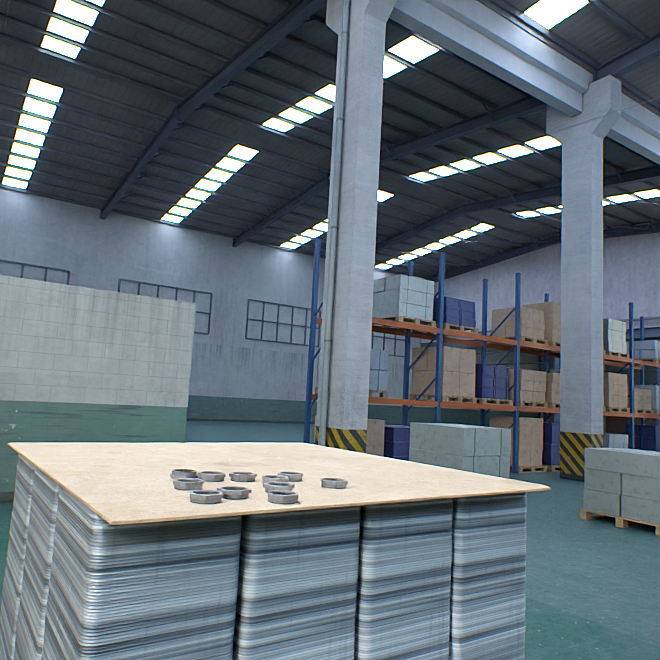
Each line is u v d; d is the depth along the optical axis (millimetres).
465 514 1213
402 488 1161
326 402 8641
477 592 1219
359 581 1072
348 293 8600
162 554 850
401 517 1114
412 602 1117
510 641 1268
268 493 934
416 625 1119
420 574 1135
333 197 9014
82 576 819
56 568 974
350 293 8579
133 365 7705
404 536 1115
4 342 6866
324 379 8670
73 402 7254
